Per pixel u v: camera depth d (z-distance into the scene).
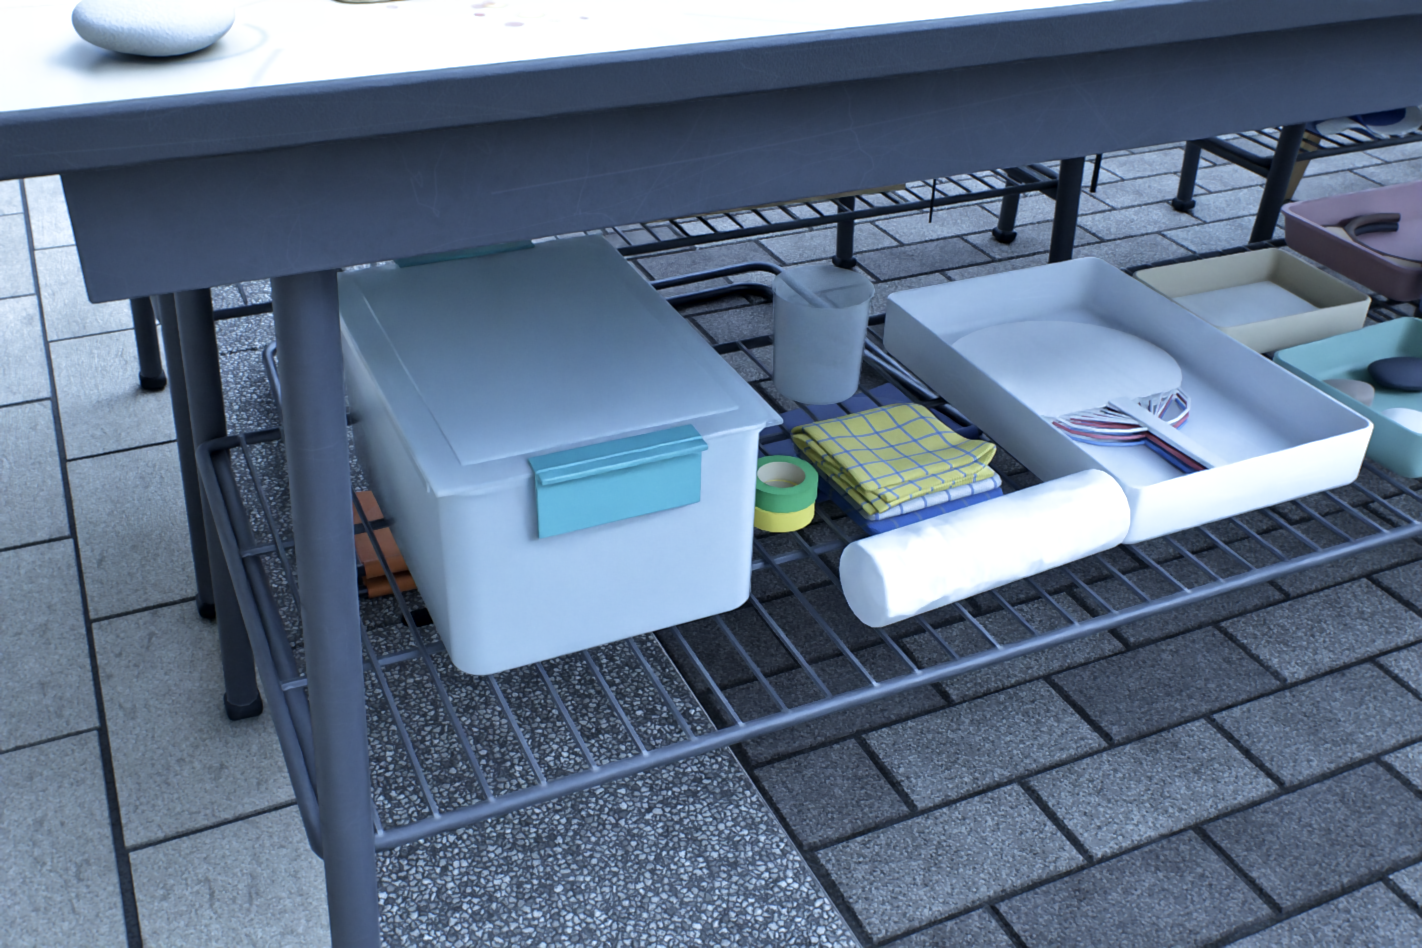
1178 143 2.554
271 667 0.848
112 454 1.568
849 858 1.103
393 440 0.874
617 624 0.865
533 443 0.795
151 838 1.100
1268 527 1.512
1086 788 1.174
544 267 0.996
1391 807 1.167
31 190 2.209
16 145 0.424
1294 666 1.317
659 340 0.906
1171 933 1.050
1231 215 2.266
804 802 1.152
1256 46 0.655
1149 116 0.648
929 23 0.540
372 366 0.871
